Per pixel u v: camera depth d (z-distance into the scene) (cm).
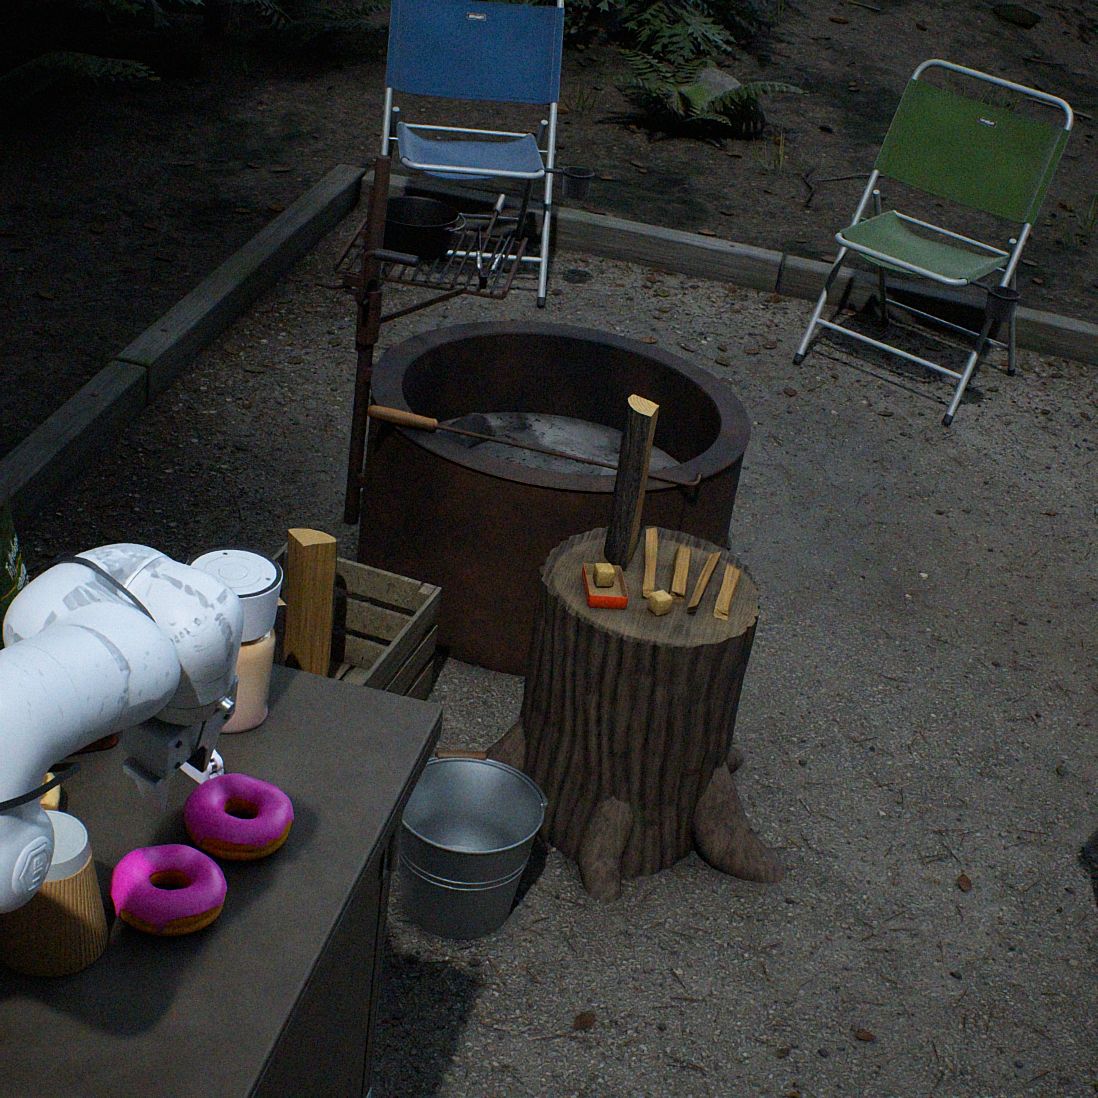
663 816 316.7
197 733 136.1
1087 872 335.5
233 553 178.8
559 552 319.0
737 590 315.8
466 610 364.9
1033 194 500.9
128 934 153.3
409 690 344.6
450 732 349.1
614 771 310.7
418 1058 273.6
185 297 485.6
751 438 481.5
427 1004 284.2
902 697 380.9
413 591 347.5
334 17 737.0
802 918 314.4
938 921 318.0
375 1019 210.9
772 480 461.5
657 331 537.2
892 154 522.2
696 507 362.9
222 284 496.5
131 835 164.8
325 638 345.7
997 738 371.8
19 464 394.5
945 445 495.1
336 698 188.3
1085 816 351.4
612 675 301.5
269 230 537.2
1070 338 563.2
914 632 405.0
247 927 156.4
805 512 448.6
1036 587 431.2
